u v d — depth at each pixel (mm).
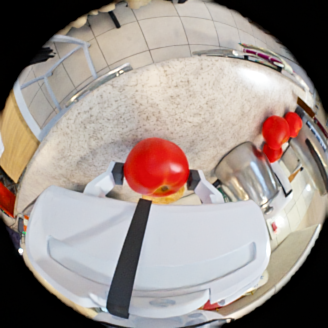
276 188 103
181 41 434
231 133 133
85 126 77
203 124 111
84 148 94
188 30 326
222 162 177
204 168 194
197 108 93
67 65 306
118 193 190
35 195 120
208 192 90
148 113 88
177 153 85
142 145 81
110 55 430
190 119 103
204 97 84
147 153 74
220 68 59
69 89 498
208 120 108
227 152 171
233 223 56
